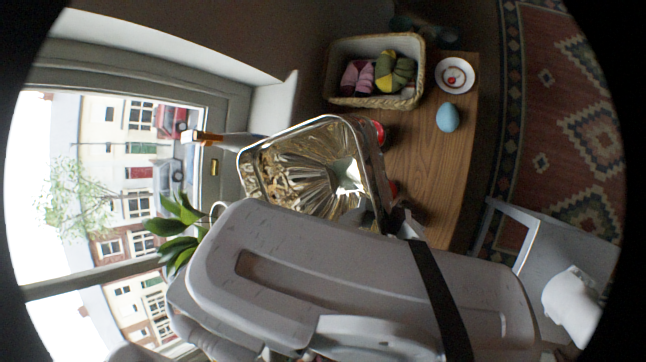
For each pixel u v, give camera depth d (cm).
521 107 75.8
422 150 48.5
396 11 106.5
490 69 82.6
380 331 5.6
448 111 39.2
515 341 5.2
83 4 9.2
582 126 53.2
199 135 31.3
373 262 9.5
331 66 51.3
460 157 43.3
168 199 35.6
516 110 78.0
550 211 70.8
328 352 8.1
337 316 6.6
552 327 30.5
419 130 48.4
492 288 8.1
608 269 20.2
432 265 9.0
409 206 49.1
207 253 8.7
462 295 7.9
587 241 26.3
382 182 15.6
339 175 24.0
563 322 22.5
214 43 28.9
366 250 10.1
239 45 33.4
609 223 44.1
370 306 7.8
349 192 24.1
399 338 5.3
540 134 71.3
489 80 84.4
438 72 41.9
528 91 71.4
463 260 9.8
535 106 70.5
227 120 50.2
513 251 84.8
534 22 56.8
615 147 39.0
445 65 40.8
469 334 6.4
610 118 38.7
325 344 7.3
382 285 8.4
